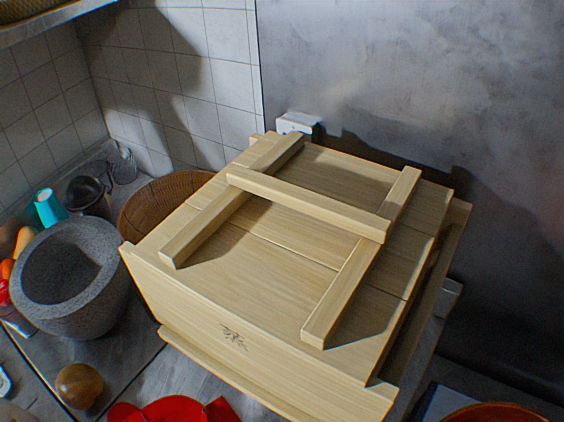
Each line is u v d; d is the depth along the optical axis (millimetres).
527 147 443
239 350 422
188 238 409
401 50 469
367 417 352
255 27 571
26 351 656
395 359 359
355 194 480
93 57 884
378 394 306
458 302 698
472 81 438
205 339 472
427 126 519
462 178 536
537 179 460
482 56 409
